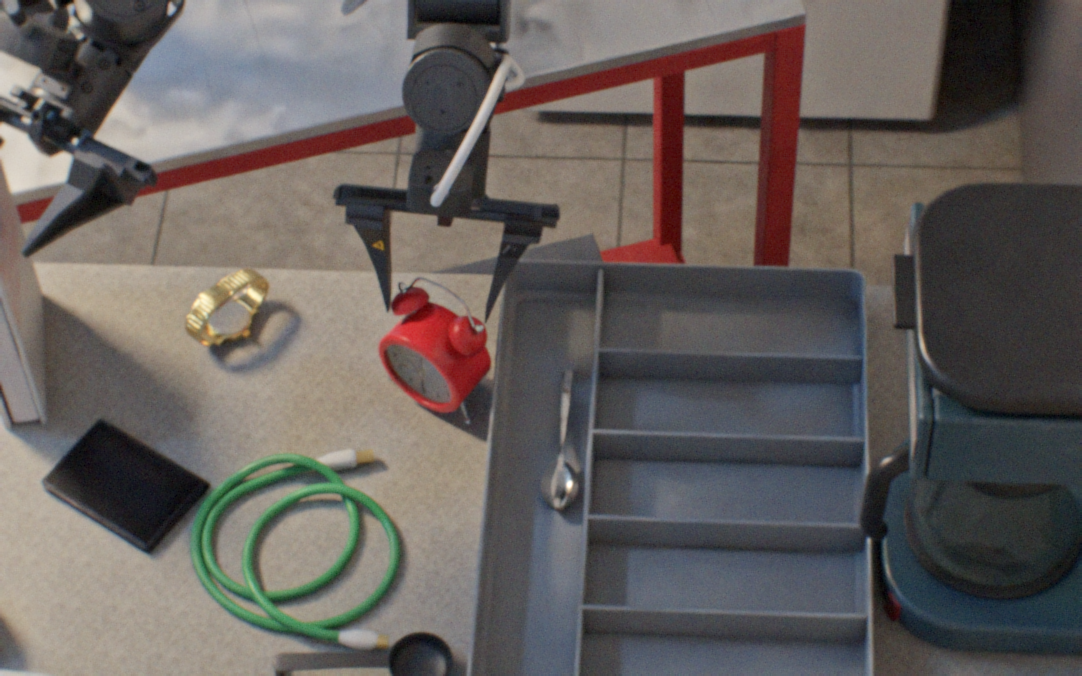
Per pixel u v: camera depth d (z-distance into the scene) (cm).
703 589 188.6
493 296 193.6
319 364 202.8
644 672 184.5
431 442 197.9
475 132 178.8
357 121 215.6
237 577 190.9
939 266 165.9
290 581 190.5
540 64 217.9
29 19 167.5
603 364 199.3
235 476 195.3
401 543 192.3
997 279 165.1
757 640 185.8
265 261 325.3
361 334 204.6
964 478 166.4
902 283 165.9
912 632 184.9
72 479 195.5
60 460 196.7
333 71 218.1
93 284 208.5
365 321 205.3
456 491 195.0
